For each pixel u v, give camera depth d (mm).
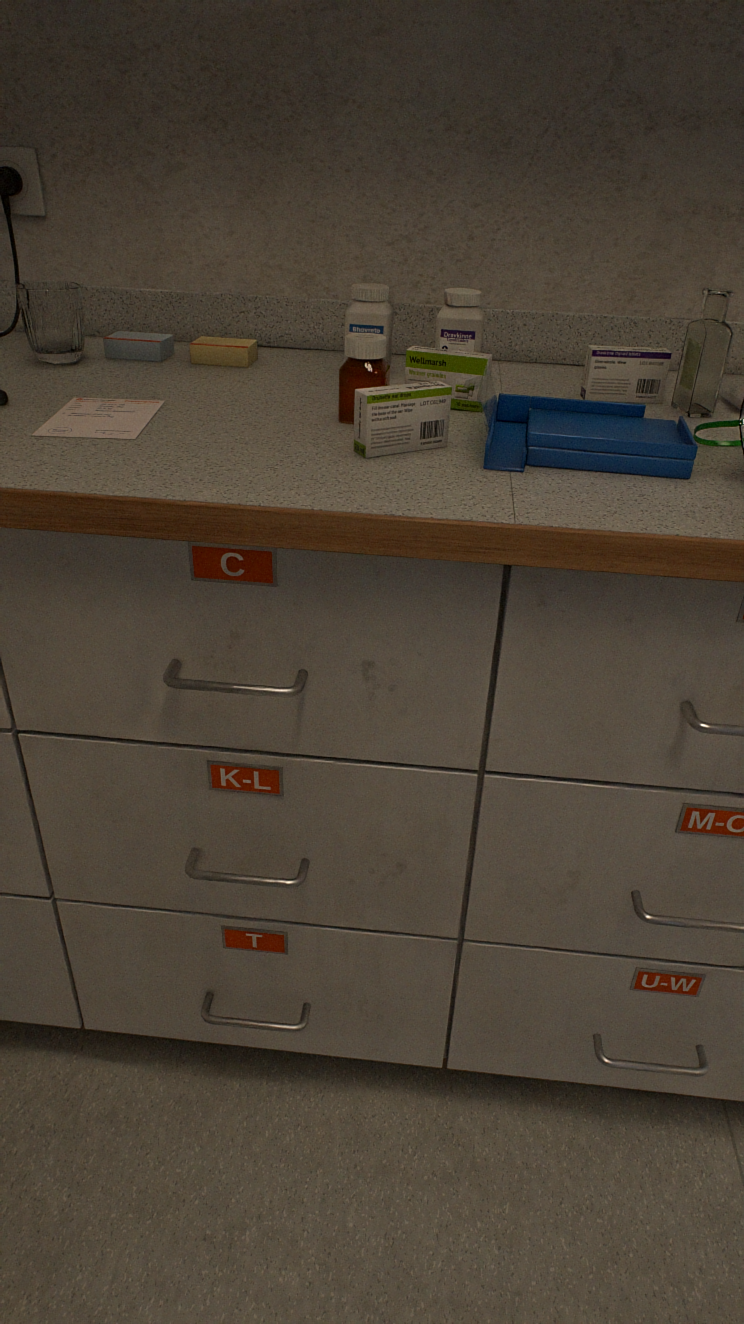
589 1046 1098
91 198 1204
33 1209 1083
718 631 777
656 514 750
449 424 963
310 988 1091
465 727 858
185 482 773
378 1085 1241
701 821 889
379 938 1030
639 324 1208
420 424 862
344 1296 1015
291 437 899
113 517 743
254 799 934
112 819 969
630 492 795
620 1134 1193
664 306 1207
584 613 780
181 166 1173
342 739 880
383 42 1080
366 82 1104
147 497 740
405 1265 1045
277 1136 1172
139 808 957
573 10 1046
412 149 1137
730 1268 1056
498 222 1172
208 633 829
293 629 817
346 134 1136
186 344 1266
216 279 1244
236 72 1111
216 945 1065
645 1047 1089
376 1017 1108
